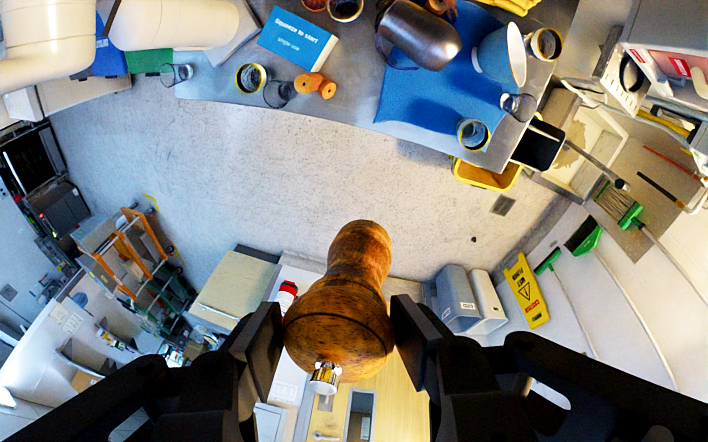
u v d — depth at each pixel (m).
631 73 0.226
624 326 0.594
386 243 0.152
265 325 0.064
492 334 1.661
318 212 1.688
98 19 0.334
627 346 0.532
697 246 0.305
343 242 0.140
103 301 1.532
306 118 1.243
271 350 0.065
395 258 1.924
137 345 2.061
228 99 0.370
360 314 0.071
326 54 0.302
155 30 0.138
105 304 1.560
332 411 1.060
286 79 0.345
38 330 0.615
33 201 1.287
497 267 1.890
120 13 0.093
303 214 1.717
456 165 0.964
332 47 0.301
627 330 0.568
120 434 1.002
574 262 1.075
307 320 0.069
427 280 2.088
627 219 0.697
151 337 2.404
